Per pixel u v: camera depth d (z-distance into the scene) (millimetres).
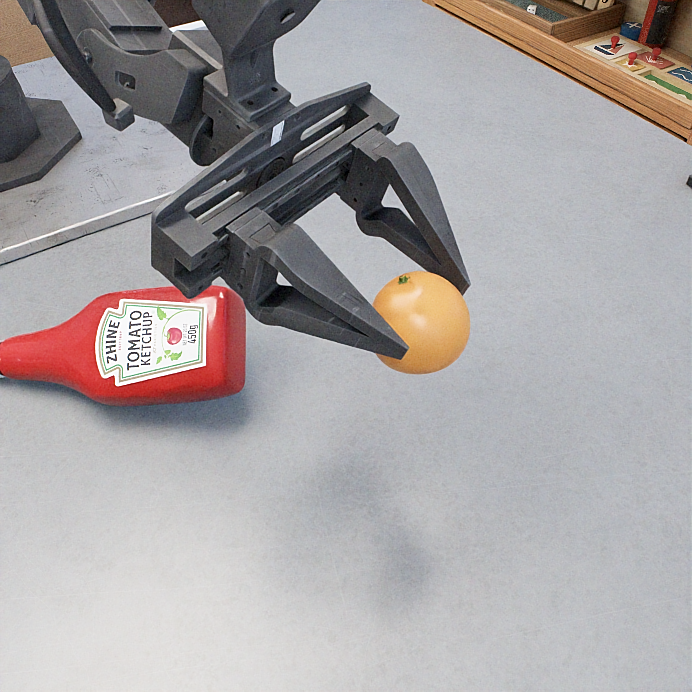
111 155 682
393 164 310
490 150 700
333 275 276
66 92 784
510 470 431
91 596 379
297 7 254
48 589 383
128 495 425
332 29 930
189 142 319
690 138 959
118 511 417
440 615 368
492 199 639
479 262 575
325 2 1003
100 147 694
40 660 355
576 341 508
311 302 298
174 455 445
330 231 610
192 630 365
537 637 358
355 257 583
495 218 618
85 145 698
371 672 348
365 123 331
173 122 305
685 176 660
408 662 351
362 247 593
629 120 739
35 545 402
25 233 594
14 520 414
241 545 400
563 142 708
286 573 387
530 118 745
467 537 400
